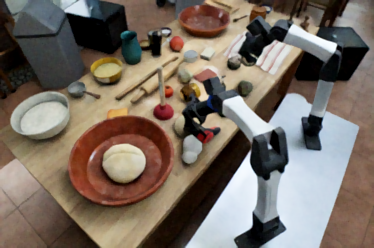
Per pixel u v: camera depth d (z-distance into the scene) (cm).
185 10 170.9
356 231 163.3
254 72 139.6
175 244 158.5
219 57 148.2
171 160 92.3
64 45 219.2
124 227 85.3
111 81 128.4
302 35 90.4
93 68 131.4
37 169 99.1
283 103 134.0
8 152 201.1
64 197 91.8
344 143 117.3
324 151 114.4
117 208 89.5
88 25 270.4
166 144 99.1
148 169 98.5
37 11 195.4
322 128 123.2
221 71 139.8
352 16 359.0
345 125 124.6
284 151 67.0
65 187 94.4
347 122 125.9
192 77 132.7
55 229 163.0
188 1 259.4
